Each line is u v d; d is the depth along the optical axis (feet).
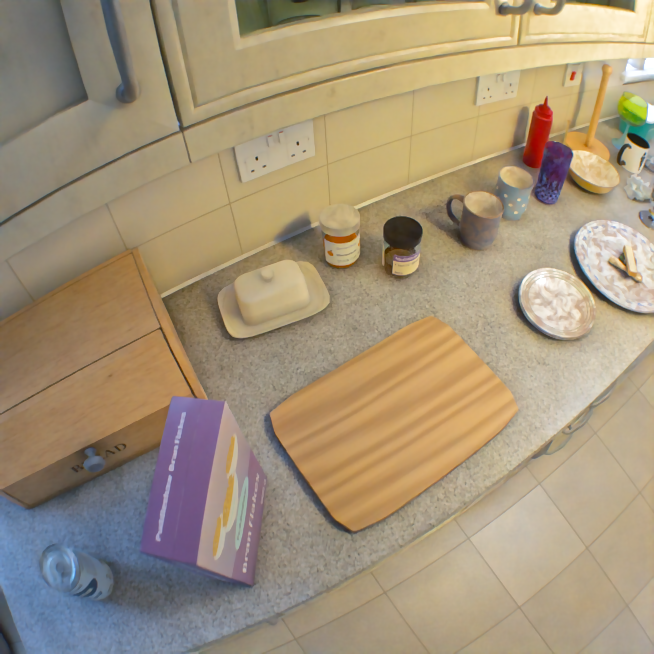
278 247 3.117
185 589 1.897
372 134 2.878
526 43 1.504
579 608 3.949
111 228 2.368
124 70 0.830
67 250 2.287
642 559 4.134
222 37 1.008
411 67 1.371
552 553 4.420
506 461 2.208
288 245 3.123
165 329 2.097
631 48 1.822
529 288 2.764
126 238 2.474
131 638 1.719
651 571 4.005
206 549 1.312
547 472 5.012
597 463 4.987
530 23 1.429
